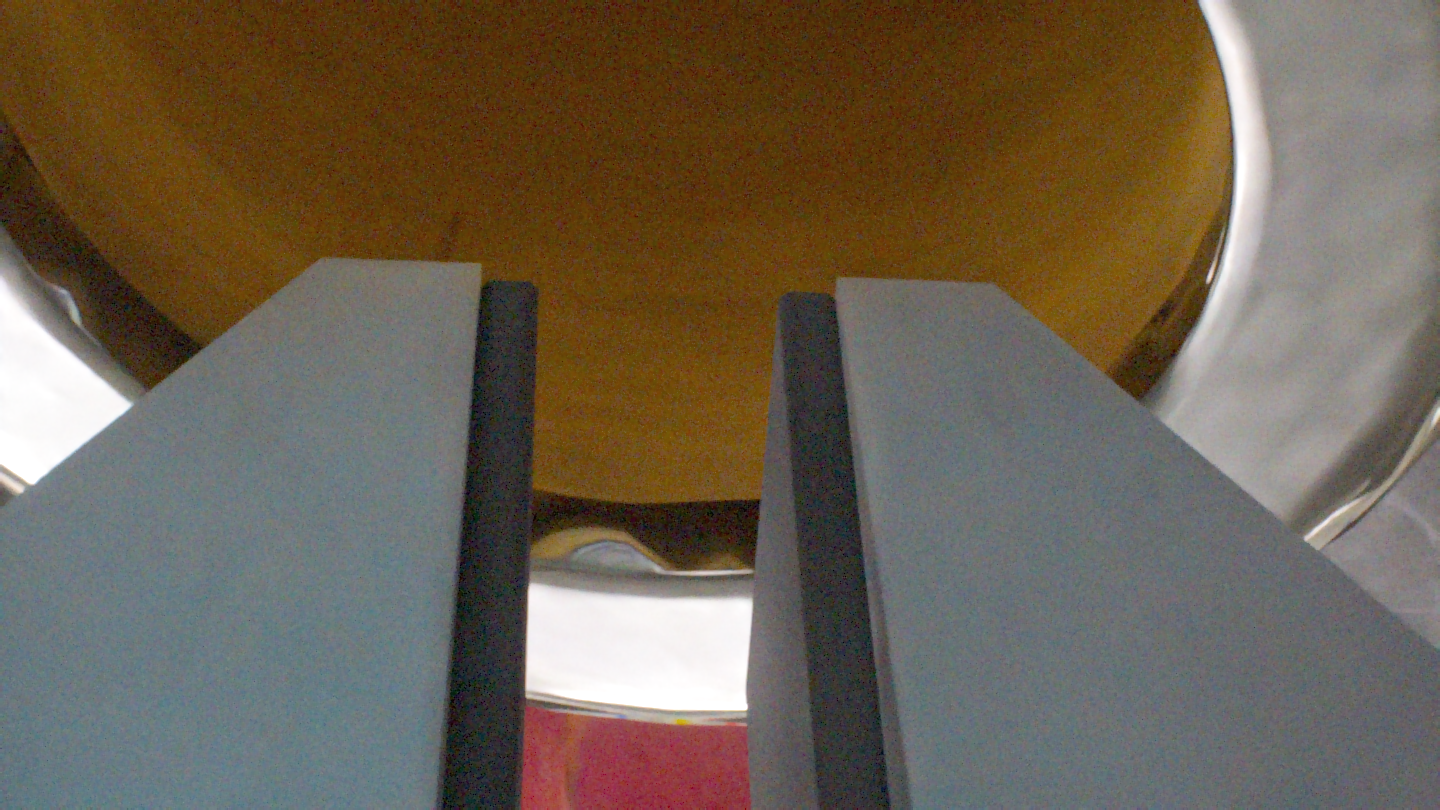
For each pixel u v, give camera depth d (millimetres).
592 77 181
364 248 168
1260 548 86
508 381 94
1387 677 81
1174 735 78
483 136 176
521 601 85
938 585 84
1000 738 77
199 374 91
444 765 79
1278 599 84
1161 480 89
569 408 166
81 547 82
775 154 177
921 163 172
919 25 179
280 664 78
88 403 153
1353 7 122
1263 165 129
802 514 90
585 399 167
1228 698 80
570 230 174
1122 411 93
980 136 170
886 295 99
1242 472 145
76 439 156
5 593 80
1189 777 76
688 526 160
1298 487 145
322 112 170
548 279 171
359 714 76
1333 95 125
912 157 172
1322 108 126
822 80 180
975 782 75
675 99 181
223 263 160
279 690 77
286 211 165
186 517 84
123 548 82
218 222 161
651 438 165
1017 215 163
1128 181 155
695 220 175
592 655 164
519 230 173
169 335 155
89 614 80
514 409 93
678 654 163
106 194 154
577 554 159
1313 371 139
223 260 160
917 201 170
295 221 165
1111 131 159
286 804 73
